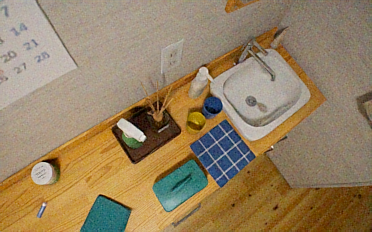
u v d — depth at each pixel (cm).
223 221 140.9
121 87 56.7
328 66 81.1
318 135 105.5
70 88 43.6
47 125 49.7
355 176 95.8
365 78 69.9
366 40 62.8
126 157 69.5
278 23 89.1
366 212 154.9
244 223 142.1
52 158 64.4
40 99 40.2
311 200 152.9
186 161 71.6
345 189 159.1
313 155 116.4
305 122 109.1
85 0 28.5
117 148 70.0
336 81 81.3
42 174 58.7
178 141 73.4
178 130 73.4
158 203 66.2
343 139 92.4
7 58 27.3
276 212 147.1
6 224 57.4
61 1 26.2
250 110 91.4
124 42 41.9
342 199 156.1
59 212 61.3
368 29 60.3
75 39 33.5
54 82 38.9
